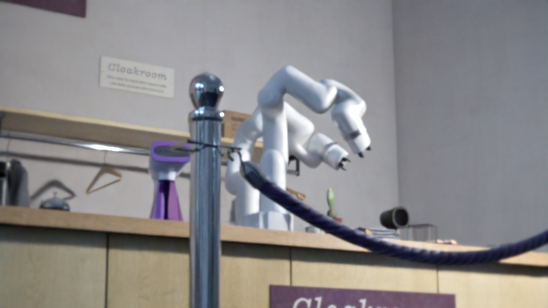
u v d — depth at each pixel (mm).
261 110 3175
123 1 5144
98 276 2515
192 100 1603
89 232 2523
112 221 2517
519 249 1950
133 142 4940
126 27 5126
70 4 4947
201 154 1569
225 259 2738
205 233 1542
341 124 3076
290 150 3484
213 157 1572
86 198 4823
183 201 5127
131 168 4992
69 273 2473
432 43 5886
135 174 4999
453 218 5568
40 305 2415
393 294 3053
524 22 5301
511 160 5262
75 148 4839
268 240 2777
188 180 5168
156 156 2847
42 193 4700
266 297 2791
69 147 4822
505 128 5324
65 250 2478
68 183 4784
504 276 3348
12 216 2371
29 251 2425
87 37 4987
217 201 1563
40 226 2432
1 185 2465
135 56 5124
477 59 5560
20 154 4674
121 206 4922
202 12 5413
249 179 1626
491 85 5447
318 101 3082
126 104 5043
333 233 1705
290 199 1657
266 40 5628
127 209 4937
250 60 5538
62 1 4925
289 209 1663
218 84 1600
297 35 5763
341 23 5974
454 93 5681
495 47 5456
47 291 2432
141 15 5190
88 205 4822
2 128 4637
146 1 5223
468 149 5535
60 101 4840
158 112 5141
